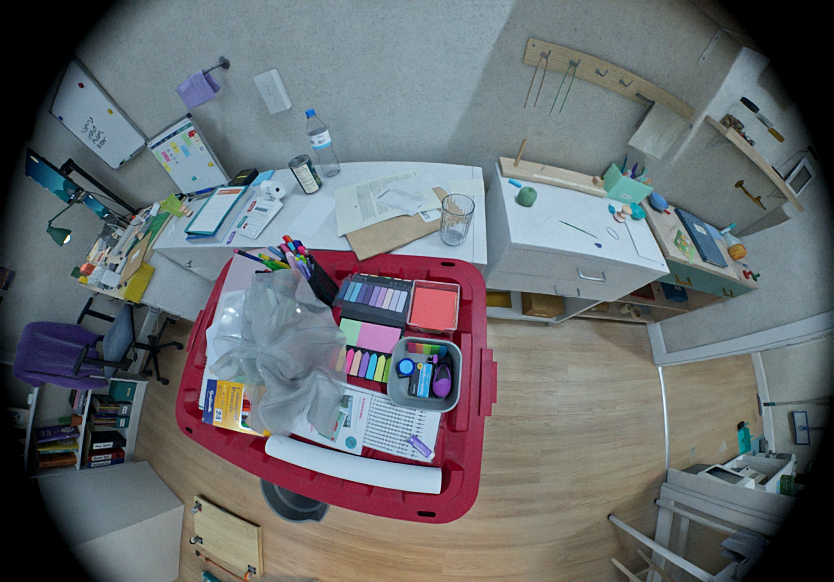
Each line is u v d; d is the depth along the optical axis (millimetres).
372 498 235
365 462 246
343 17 238
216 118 414
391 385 277
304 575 570
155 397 925
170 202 495
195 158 461
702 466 553
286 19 219
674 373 896
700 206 439
